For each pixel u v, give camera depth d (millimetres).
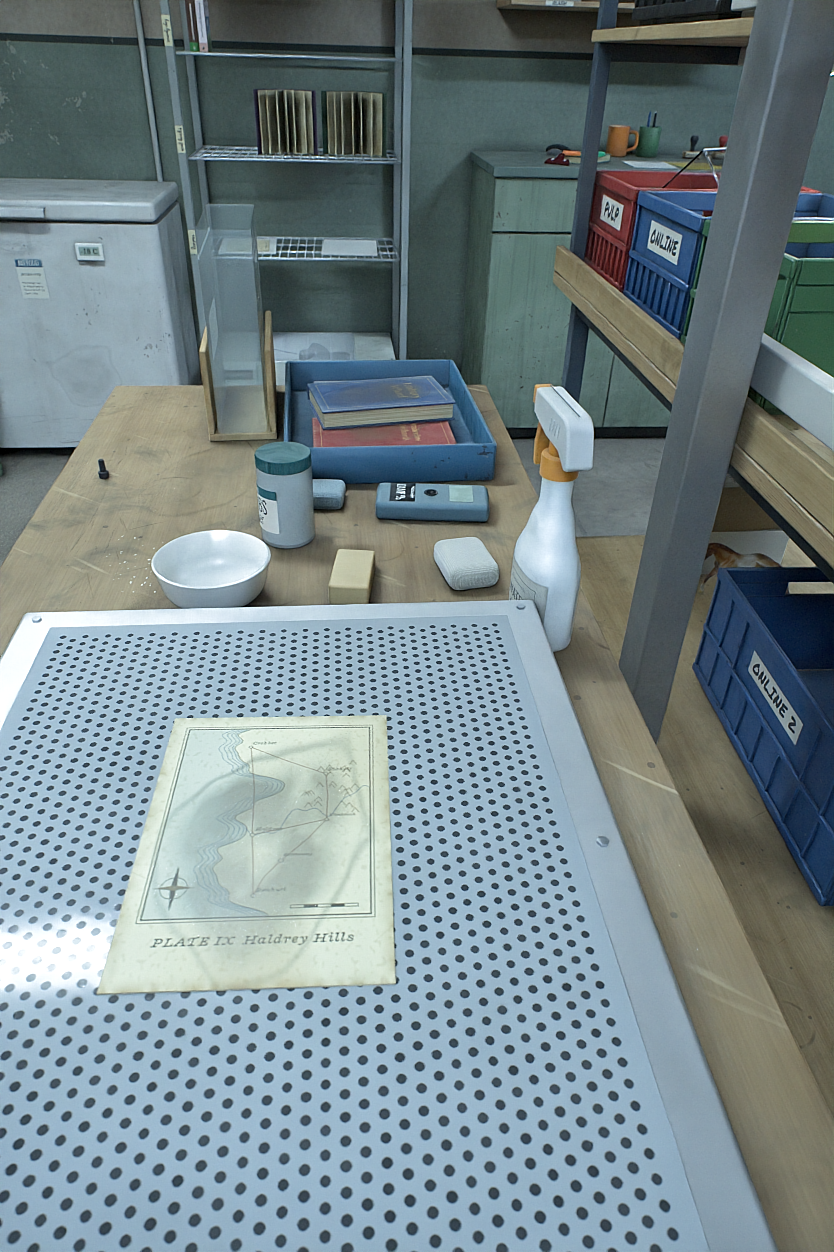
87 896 465
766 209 890
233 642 668
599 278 1593
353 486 1057
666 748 1566
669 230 1402
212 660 647
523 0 2659
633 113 3125
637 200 1547
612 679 740
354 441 1098
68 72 2905
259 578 782
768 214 894
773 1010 485
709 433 1033
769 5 825
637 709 707
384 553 917
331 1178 352
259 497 896
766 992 494
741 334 965
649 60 1628
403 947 444
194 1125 368
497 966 436
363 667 645
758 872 1331
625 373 3163
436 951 442
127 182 2969
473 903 468
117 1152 358
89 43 2865
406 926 454
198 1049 396
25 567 872
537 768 558
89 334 2817
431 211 3254
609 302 1516
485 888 476
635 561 2150
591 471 3082
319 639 674
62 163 3057
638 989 430
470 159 3164
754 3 1077
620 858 501
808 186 3324
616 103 3102
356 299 3417
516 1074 390
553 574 720
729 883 1312
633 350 1400
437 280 3402
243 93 2983
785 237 908
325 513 993
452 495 986
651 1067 394
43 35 2842
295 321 3445
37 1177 350
